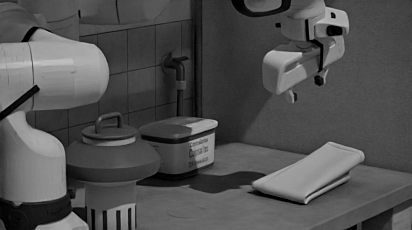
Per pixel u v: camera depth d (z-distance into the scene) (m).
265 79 2.228
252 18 2.790
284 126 2.785
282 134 2.793
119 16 2.156
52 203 1.818
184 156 2.509
